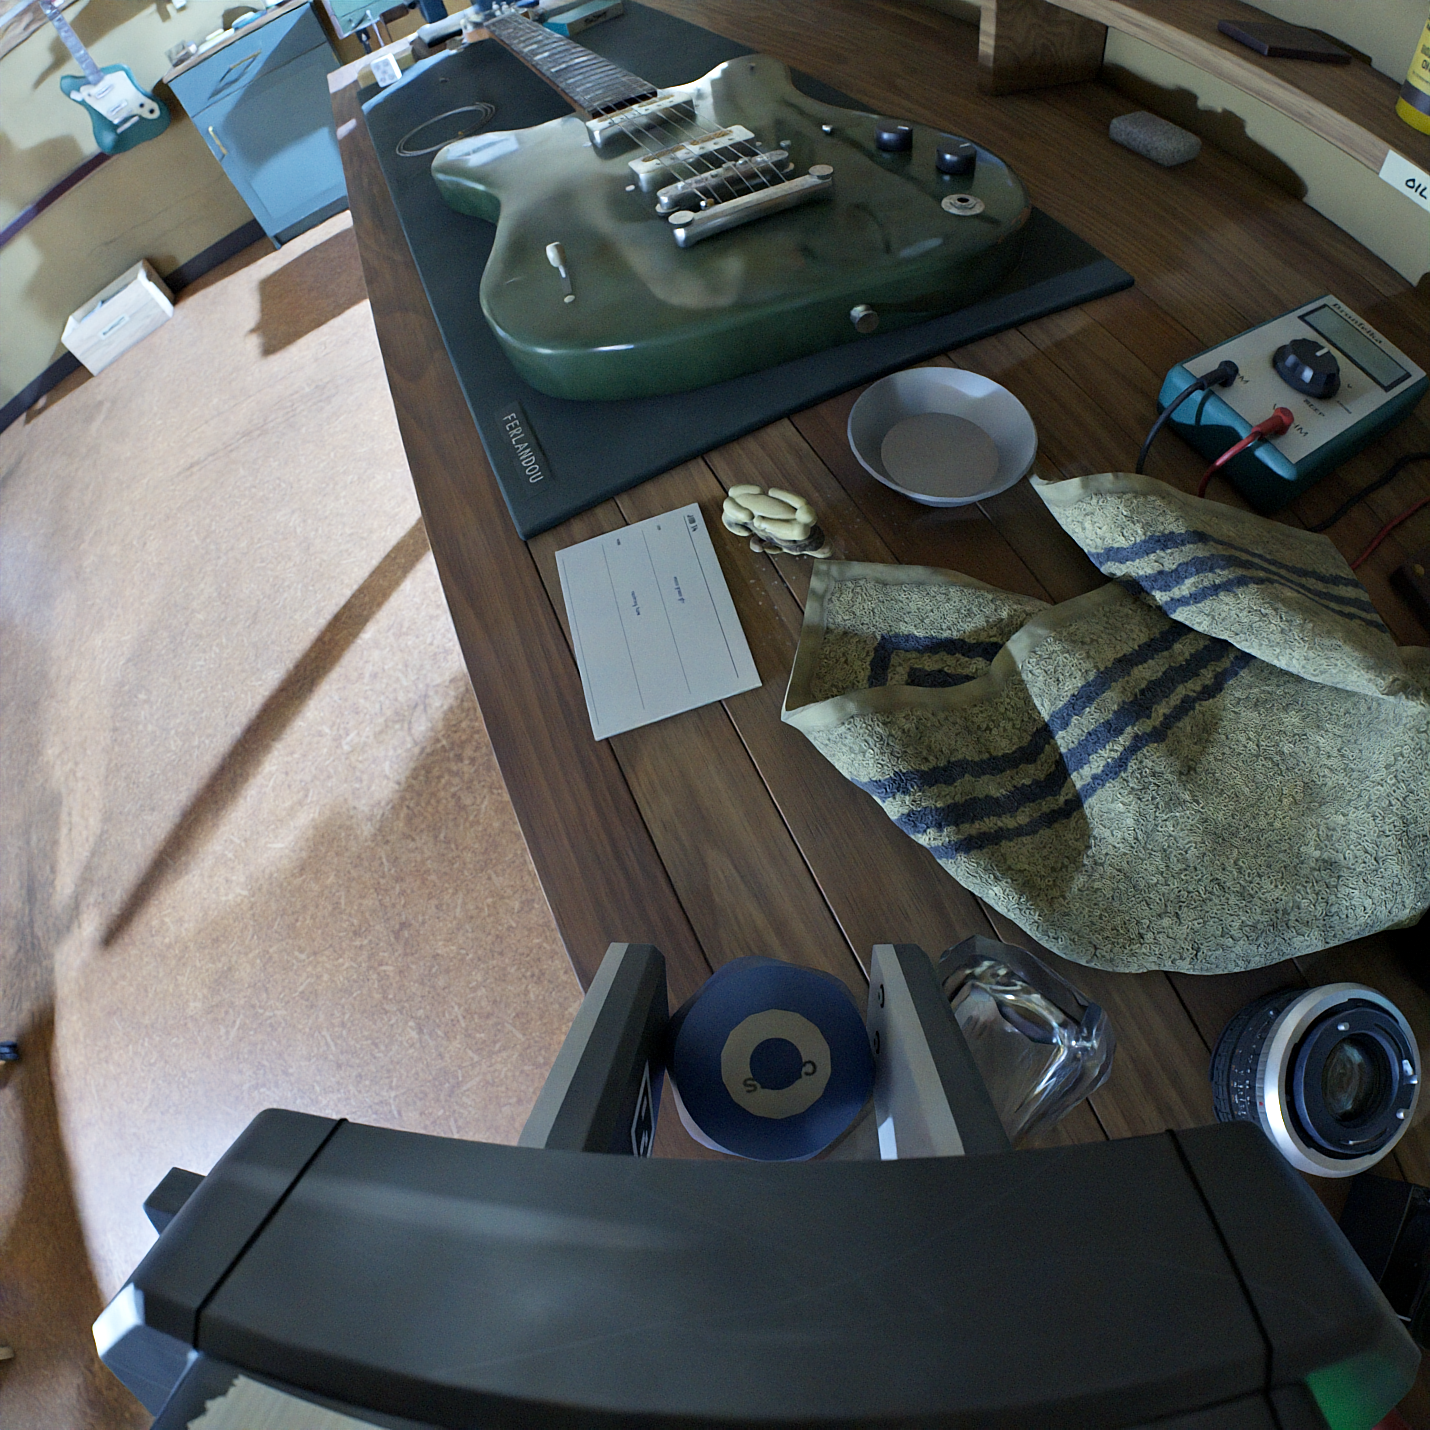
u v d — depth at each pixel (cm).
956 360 36.7
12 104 147.0
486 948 120.0
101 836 143.1
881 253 33.6
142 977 127.3
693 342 33.9
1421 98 22.4
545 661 33.0
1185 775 23.5
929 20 59.5
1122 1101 22.5
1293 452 27.4
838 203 36.1
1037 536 31.7
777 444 35.9
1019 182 35.3
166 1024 122.5
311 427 184.8
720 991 10.1
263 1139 5.2
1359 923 19.6
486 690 32.9
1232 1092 20.2
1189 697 25.2
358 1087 113.2
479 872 125.5
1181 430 32.1
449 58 74.2
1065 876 24.6
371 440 176.6
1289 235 38.6
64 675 167.4
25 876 143.2
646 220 38.0
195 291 249.1
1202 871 22.2
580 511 35.8
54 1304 99.0
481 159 46.3
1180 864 22.7
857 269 33.3
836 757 27.3
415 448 40.4
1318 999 18.5
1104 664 25.6
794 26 62.0
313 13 171.8
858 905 26.8
